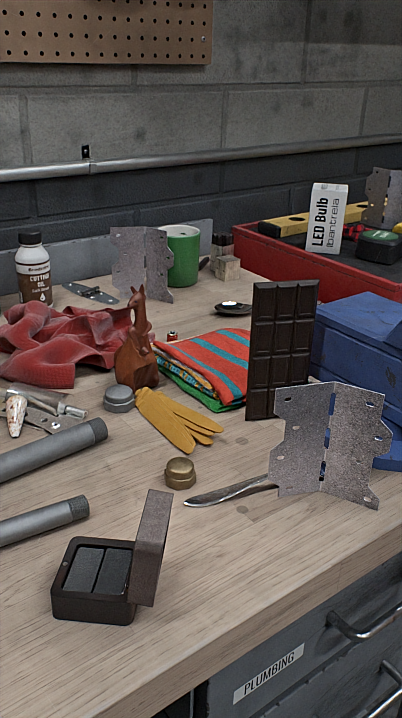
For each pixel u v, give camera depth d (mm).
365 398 545
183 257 1080
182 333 934
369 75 1390
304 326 674
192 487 609
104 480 615
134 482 613
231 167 1259
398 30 1390
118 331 870
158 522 446
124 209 1148
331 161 1422
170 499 470
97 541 506
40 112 992
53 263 1085
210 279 1153
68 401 720
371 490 579
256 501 592
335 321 678
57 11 931
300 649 615
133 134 1102
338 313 687
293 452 578
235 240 1311
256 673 580
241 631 476
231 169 1261
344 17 1286
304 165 1377
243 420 720
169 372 802
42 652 442
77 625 463
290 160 1346
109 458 648
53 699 412
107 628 461
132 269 1038
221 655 472
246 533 553
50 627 461
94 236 1125
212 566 517
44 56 943
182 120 1150
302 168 1376
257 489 608
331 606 621
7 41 906
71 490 600
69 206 1082
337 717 741
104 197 1115
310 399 555
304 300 659
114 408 723
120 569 481
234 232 1310
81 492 598
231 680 557
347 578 551
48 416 701
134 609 468
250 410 710
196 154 1169
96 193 1102
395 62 1423
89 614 461
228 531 555
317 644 635
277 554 531
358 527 564
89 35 971
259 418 720
